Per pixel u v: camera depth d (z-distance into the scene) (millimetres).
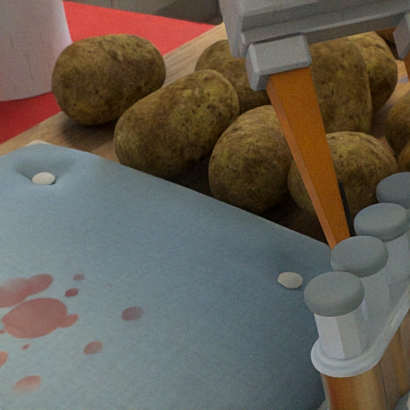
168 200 680
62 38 1076
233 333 576
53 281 607
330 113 753
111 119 818
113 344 565
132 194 683
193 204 679
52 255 627
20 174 712
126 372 549
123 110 813
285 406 548
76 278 609
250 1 354
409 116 749
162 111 723
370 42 817
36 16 1037
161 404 532
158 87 828
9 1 1016
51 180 707
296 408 552
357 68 761
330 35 382
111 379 545
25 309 586
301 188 672
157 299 596
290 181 680
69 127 823
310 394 561
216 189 708
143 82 810
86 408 529
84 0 2705
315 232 717
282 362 566
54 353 559
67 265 619
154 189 692
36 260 623
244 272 619
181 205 676
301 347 576
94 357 557
